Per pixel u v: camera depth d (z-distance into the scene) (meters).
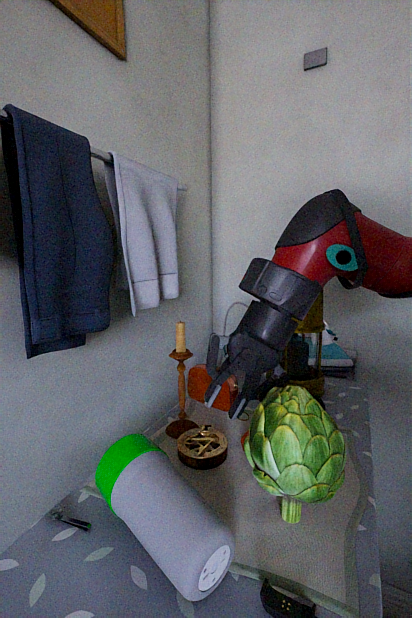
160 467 0.323
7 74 0.443
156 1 0.735
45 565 0.295
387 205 0.832
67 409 0.570
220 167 1.036
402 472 0.911
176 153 0.851
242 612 0.253
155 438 0.498
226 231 1.059
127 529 0.333
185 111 0.880
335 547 0.307
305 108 0.891
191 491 0.300
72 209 0.454
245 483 0.397
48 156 0.416
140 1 0.685
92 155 0.503
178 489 0.297
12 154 0.403
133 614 0.253
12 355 0.472
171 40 0.799
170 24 0.791
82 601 0.263
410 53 0.764
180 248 0.898
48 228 0.414
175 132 0.840
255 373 0.437
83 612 0.255
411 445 0.889
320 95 0.868
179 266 0.899
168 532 0.265
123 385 0.707
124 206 0.555
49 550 0.310
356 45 0.813
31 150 0.395
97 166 0.602
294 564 0.291
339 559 0.295
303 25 0.863
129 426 0.735
